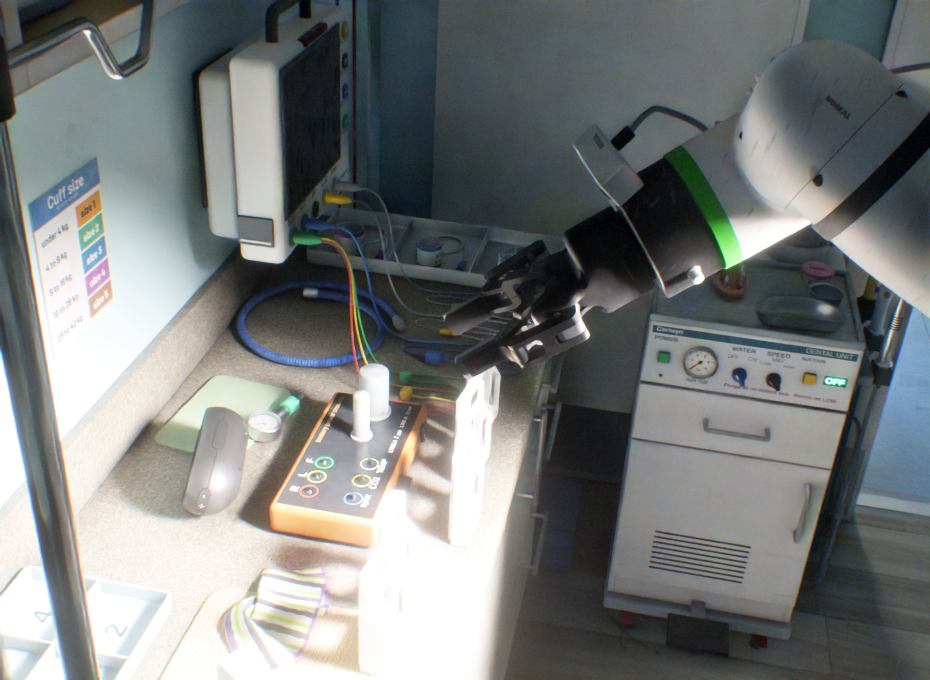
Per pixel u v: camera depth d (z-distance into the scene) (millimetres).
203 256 1695
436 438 1561
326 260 1990
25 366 464
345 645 1210
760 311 2031
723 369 2068
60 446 497
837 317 2059
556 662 2403
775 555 2259
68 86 1244
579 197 2568
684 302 2109
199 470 1340
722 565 2297
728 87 2379
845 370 2021
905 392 3463
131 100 1395
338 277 1964
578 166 2531
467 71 2470
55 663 1163
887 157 672
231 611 1228
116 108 1360
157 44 1443
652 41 2361
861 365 2087
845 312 2114
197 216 1651
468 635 1242
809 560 2746
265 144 1486
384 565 1151
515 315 851
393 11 2492
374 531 1332
